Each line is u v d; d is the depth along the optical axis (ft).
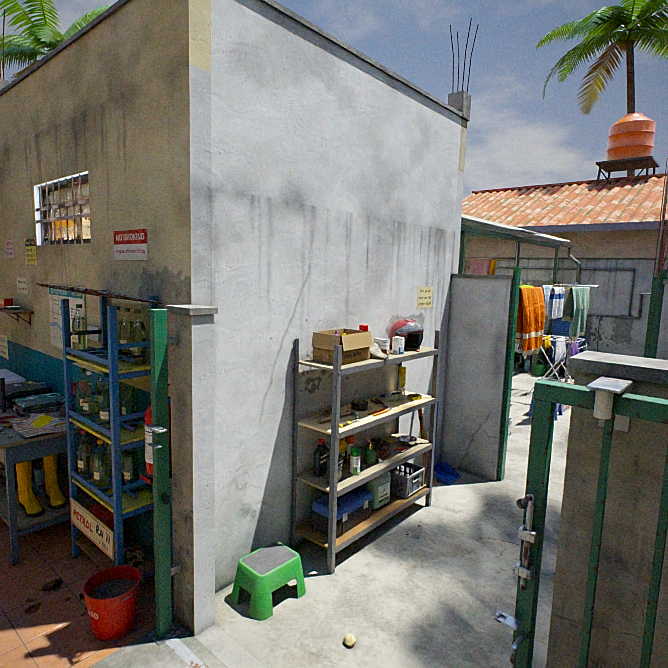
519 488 13.501
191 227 7.573
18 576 9.063
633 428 3.407
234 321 8.411
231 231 8.158
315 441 10.416
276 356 9.266
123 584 7.953
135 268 8.859
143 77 8.145
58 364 11.840
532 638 3.719
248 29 7.979
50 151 11.104
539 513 3.538
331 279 10.240
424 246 12.978
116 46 8.674
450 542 10.660
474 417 14.216
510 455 15.989
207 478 7.573
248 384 8.809
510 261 32.449
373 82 10.593
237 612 8.285
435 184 13.064
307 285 9.704
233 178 8.073
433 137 12.726
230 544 8.896
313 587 9.001
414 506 12.268
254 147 8.333
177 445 7.598
